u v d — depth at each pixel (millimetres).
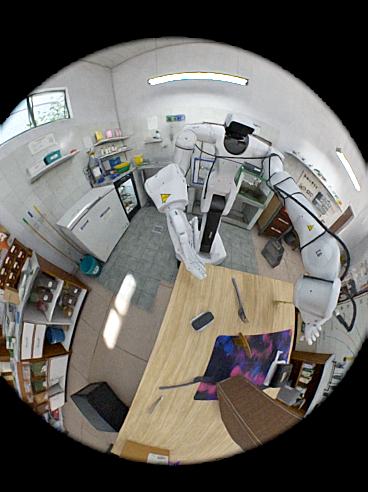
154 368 185
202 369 177
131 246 1492
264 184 1056
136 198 1784
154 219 1802
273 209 1114
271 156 165
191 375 166
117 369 547
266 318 241
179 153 344
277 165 168
